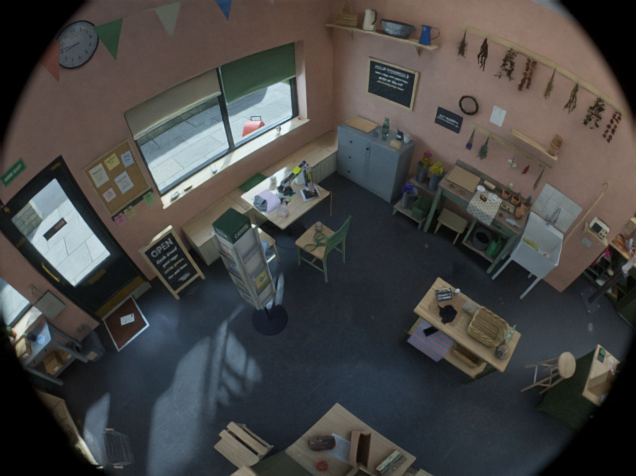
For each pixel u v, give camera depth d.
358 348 2.867
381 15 2.730
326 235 3.247
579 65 1.545
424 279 3.377
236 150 3.596
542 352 2.605
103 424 2.038
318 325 3.041
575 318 2.812
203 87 2.707
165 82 2.200
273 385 2.608
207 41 2.248
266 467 0.970
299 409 2.450
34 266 1.855
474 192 3.085
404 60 2.984
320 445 1.548
